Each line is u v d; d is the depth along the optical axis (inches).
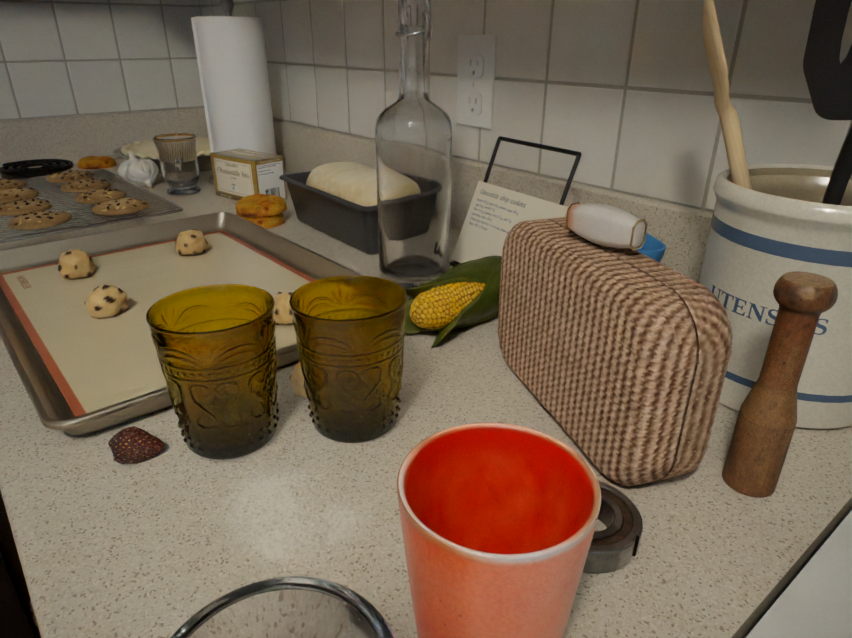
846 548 13.53
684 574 12.87
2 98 49.28
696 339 12.97
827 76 12.60
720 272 17.71
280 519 14.27
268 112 44.99
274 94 49.77
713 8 16.27
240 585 12.60
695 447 14.28
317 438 17.18
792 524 14.19
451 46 32.89
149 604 12.17
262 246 32.06
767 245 16.12
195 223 34.43
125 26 52.97
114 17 52.23
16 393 19.31
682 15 23.11
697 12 22.67
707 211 24.35
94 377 19.83
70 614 11.96
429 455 10.34
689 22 22.99
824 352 16.27
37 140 51.15
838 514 14.69
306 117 46.82
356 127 41.97
